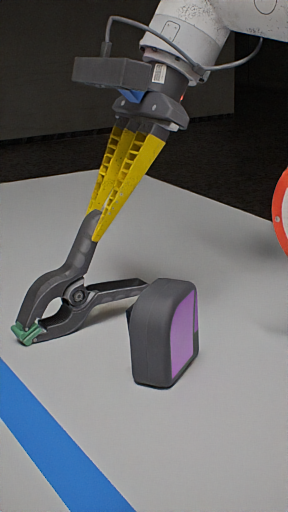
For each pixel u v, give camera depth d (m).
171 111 0.722
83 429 0.614
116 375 0.702
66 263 0.784
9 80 5.666
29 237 1.129
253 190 4.225
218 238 1.095
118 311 0.847
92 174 1.533
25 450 0.588
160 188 1.399
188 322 0.689
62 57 5.820
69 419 0.630
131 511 0.513
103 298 0.800
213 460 0.568
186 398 0.657
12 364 0.730
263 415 0.627
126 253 1.043
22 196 1.374
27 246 1.087
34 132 5.878
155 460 0.570
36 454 0.582
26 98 5.770
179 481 0.544
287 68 8.439
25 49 5.660
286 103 7.630
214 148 5.455
